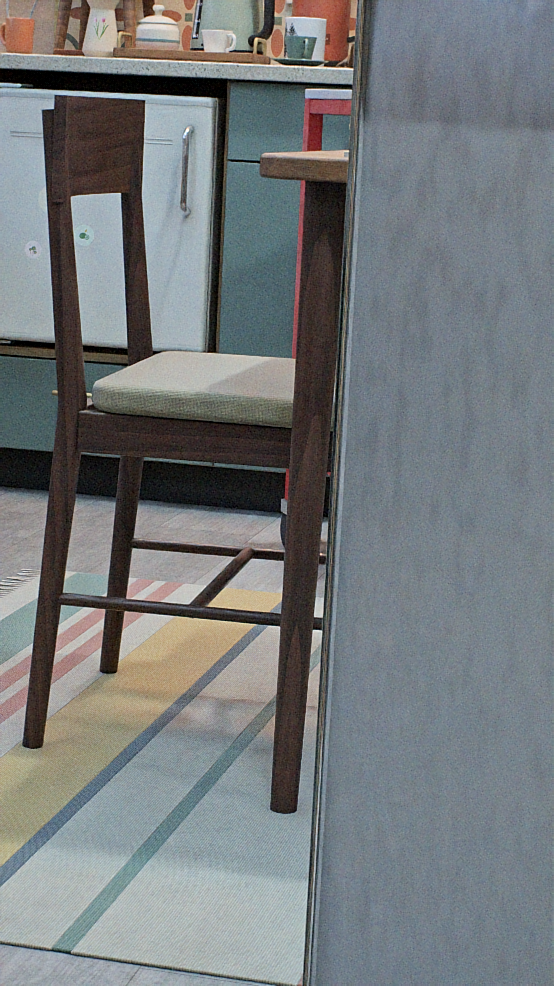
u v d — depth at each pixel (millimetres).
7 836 2213
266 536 3857
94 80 4440
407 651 885
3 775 2411
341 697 986
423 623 864
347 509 977
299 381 2239
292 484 2262
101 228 3999
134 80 4419
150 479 4143
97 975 1882
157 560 3608
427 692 858
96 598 2479
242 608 3276
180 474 4126
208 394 2395
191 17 4356
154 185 3958
